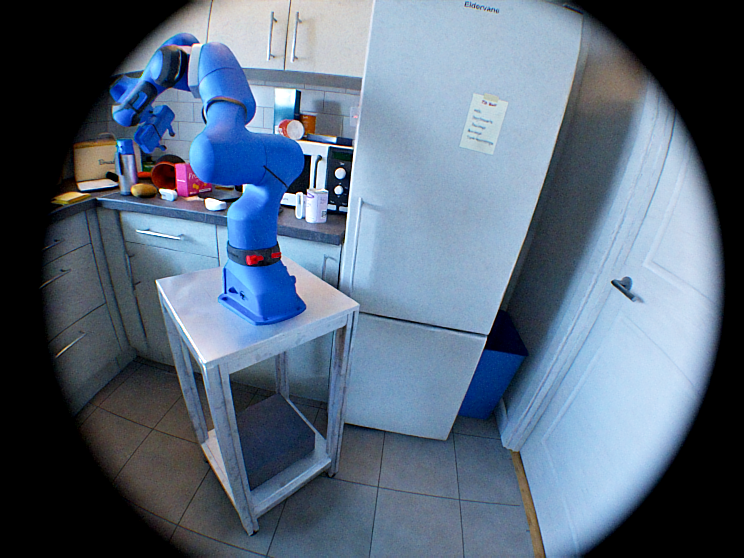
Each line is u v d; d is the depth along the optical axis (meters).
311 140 1.178
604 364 0.915
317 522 0.961
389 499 1.076
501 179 0.819
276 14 0.936
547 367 1.136
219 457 0.973
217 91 0.558
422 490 1.125
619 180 0.898
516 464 1.270
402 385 1.183
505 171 0.809
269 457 0.916
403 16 0.672
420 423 1.267
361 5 0.905
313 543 0.895
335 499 1.047
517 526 1.017
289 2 0.915
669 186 0.737
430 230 0.903
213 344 0.565
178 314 0.629
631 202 0.832
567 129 1.279
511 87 0.717
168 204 1.026
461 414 1.495
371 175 0.853
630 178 0.824
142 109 0.776
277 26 0.954
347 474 1.145
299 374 1.313
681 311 0.653
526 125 0.752
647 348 0.750
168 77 0.584
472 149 0.793
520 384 1.361
